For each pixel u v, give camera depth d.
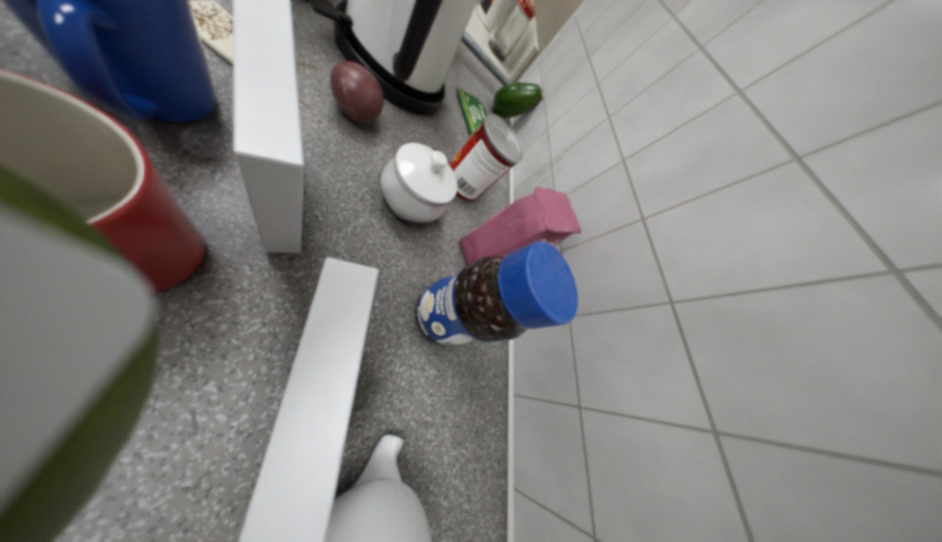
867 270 0.132
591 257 0.277
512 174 0.498
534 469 0.248
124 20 0.124
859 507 0.113
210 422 0.147
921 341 0.114
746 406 0.150
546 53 0.561
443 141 0.390
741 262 0.174
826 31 0.178
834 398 0.127
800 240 0.155
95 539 0.114
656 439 0.179
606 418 0.210
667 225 0.222
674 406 0.177
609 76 0.356
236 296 0.172
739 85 0.213
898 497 0.107
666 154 0.246
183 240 0.135
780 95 0.187
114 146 0.111
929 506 0.102
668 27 0.298
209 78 0.181
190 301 0.157
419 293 0.270
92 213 0.139
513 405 0.297
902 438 0.110
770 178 0.176
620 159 0.290
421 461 0.215
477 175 0.317
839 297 0.136
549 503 0.225
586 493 0.204
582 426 0.224
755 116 0.196
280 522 0.073
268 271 0.189
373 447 0.196
